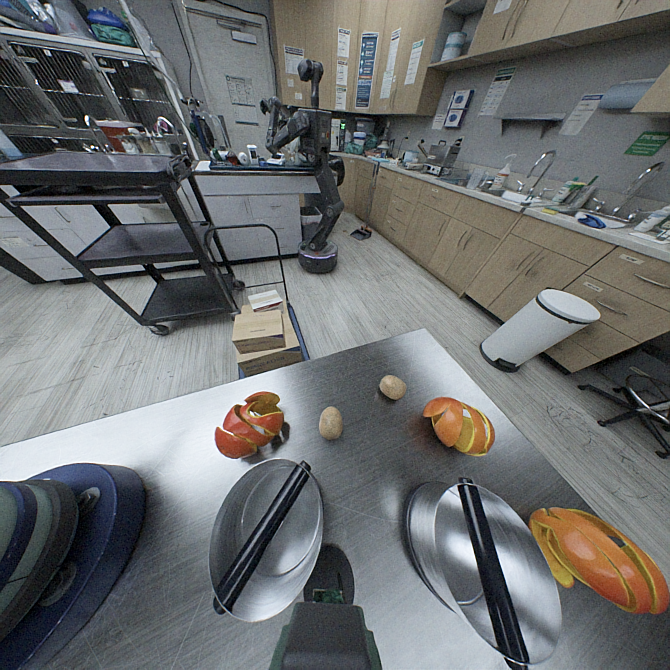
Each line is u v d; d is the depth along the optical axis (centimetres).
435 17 193.0
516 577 19.4
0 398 113.0
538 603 17.0
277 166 179.7
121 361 134.2
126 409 113.2
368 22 253.2
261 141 333.0
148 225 135.4
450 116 220.5
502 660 18.6
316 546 19.4
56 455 27.2
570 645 19.4
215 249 206.1
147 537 22.5
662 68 114.4
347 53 271.9
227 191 173.1
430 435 32.1
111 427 30.0
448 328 177.9
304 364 39.9
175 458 27.8
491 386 139.1
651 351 137.3
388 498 26.3
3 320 152.1
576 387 143.0
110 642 18.0
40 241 155.5
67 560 18.2
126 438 29.1
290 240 227.9
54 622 16.0
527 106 169.1
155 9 219.3
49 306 165.4
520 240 150.6
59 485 19.6
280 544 22.5
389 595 20.8
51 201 78.5
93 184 81.1
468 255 191.4
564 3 123.0
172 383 125.7
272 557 21.8
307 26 244.8
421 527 20.5
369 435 31.5
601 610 21.0
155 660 17.5
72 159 92.5
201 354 142.2
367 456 29.5
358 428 32.1
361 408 34.4
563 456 110.7
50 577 16.2
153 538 22.5
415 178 228.8
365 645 6.6
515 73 171.2
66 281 185.0
